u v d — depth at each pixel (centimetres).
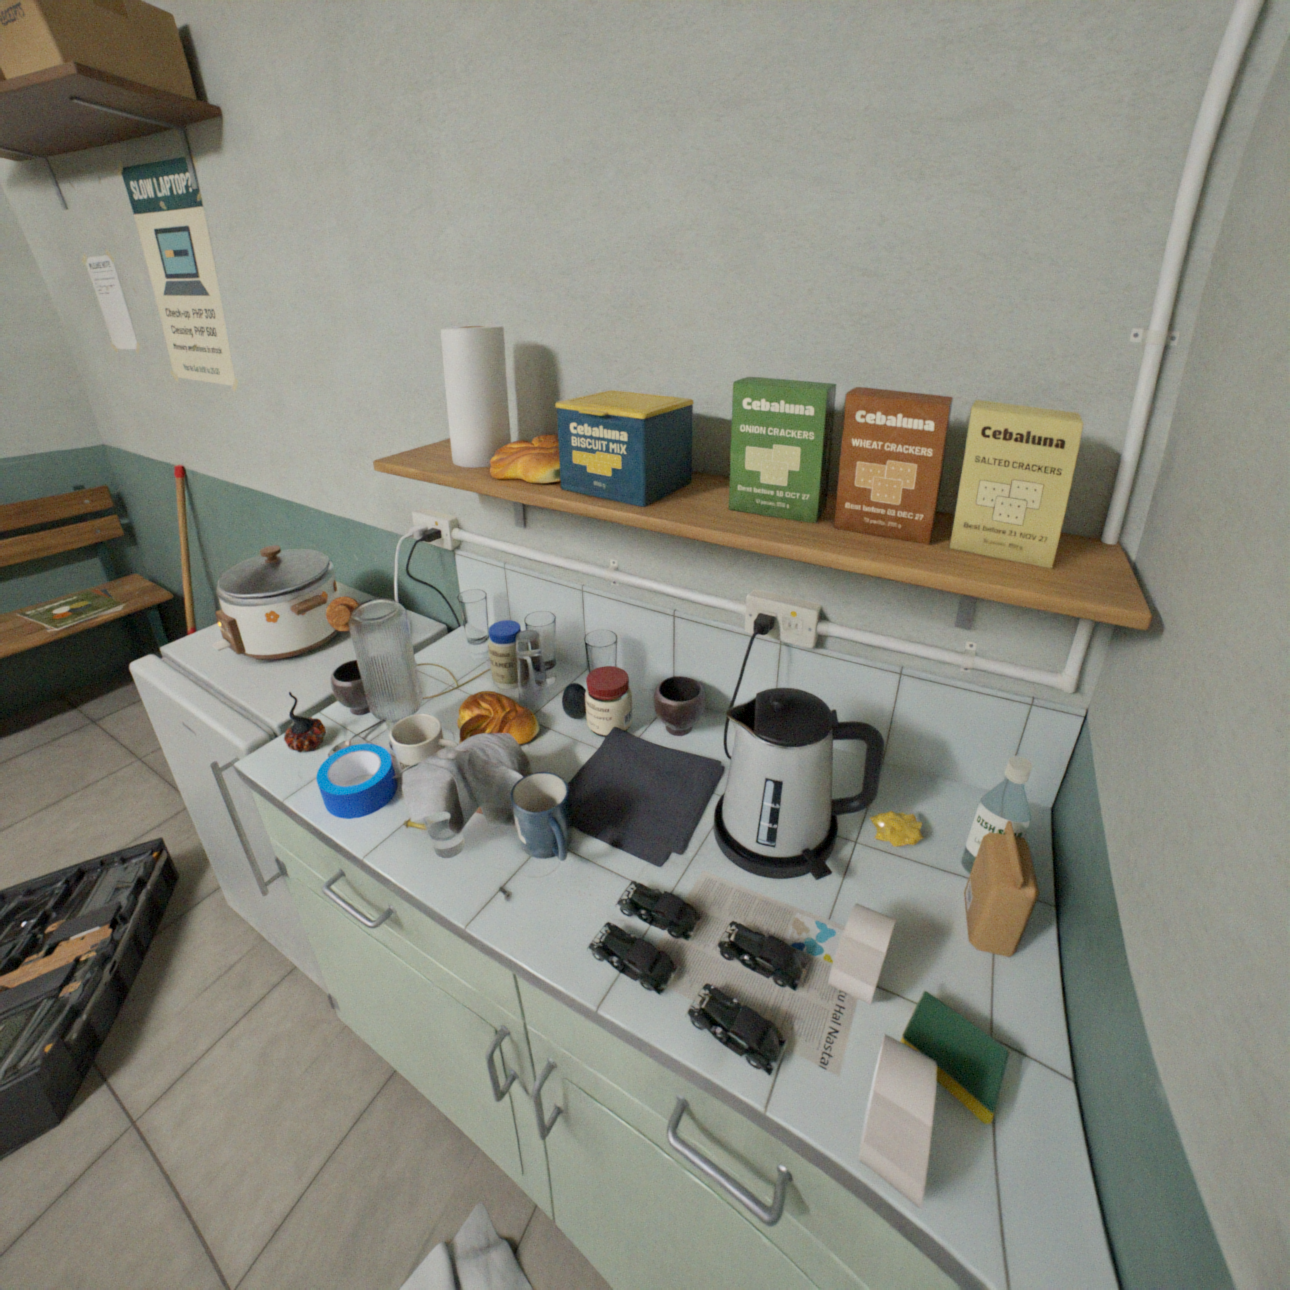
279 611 116.8
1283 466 40.5
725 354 92.0
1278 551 39.3
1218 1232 36.2
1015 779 70.0
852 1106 53.0
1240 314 51.8
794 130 77.4
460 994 80.6
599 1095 70.3
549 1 86.6
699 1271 70.6
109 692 229.0
